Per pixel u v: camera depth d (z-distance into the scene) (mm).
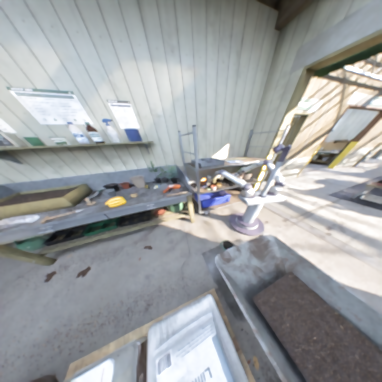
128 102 1055
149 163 1517
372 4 699
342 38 827
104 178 1418
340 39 836
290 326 523
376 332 482
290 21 1034
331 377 409
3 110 843
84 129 1069
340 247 1265
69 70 832
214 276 1052
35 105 878
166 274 1086
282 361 425
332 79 1683
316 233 1459
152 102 1118
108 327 788
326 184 2869
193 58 1022
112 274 1108
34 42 721
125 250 1352
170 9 818
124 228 1452
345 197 2243
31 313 872
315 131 2350
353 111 3823
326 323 528
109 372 406
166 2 794
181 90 1138
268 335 498
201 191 1580
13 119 886
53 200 1001
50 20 694
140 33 838
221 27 960
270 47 1169
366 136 3391
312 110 1938
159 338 539
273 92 1344
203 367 421
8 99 820
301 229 1531
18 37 693
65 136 1054
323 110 2037
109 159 1312
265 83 1381
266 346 420
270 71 1302
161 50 926
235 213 1866
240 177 1690
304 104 1784
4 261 1290
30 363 669
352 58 1061
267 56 1210
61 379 619
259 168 1898
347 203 2050
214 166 1337
